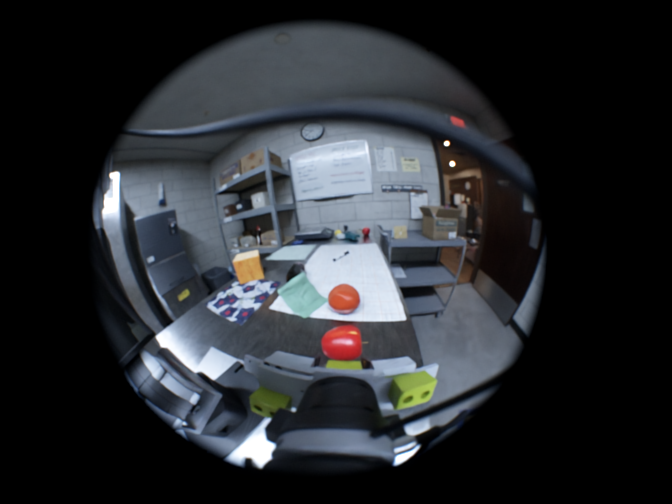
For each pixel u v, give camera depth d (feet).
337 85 2.118
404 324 0.789
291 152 4.190
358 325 0.910
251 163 3.298
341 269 1.872
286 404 0.165
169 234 2.795
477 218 4.574
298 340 0.844
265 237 4.114
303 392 0.205
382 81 1.545
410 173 3.280
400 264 4.144
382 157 3.399
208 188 5.878
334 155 3.813
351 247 2.749
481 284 2.652
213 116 2.237
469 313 2.318
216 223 6.682
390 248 2.899
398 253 4.331
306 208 4.814
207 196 5.913
